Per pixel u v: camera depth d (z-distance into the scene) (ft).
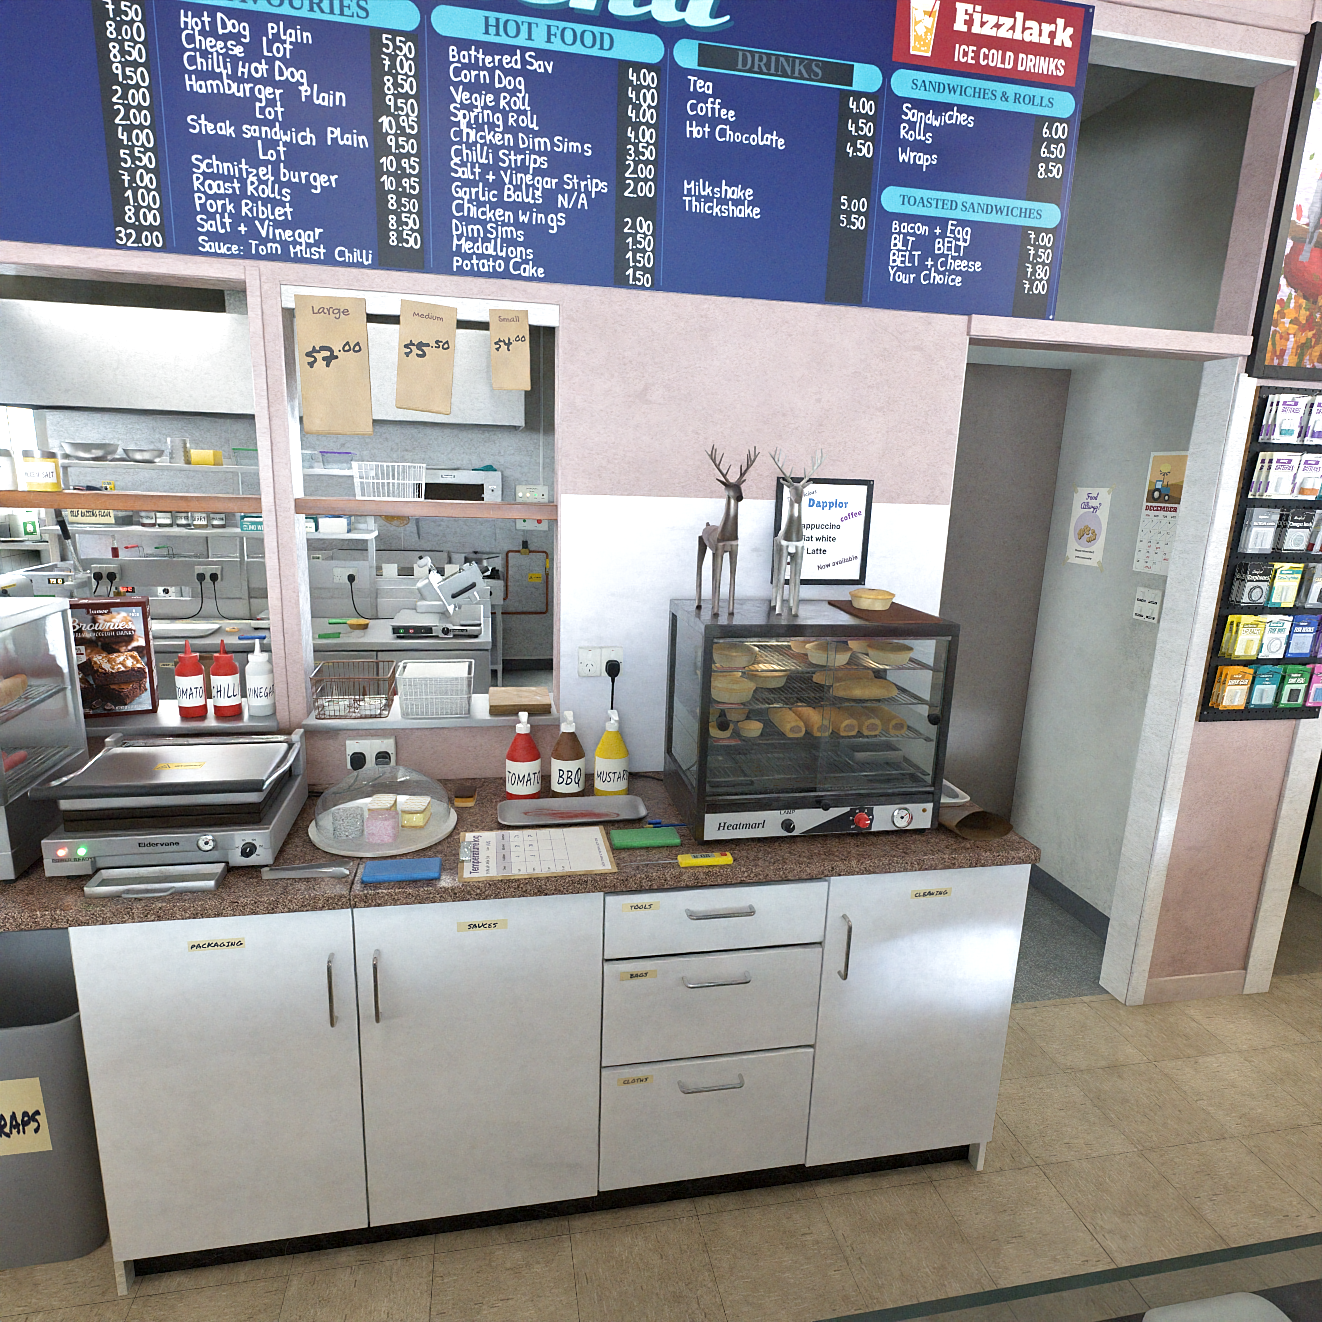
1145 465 9.916
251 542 21.123
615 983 5.874
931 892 6.222
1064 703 11.360
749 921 5.973
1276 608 8.482
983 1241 6.375
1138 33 6.983
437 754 7.196
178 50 5.713
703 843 6.123
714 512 7.180
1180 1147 7.352
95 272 5.996
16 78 5.576
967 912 6.328
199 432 20.875
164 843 5.310
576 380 6.730
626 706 7.418
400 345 6.368
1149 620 9.817
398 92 6.019
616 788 6.892
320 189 6.060
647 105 6.354
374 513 6.704
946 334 7.241
